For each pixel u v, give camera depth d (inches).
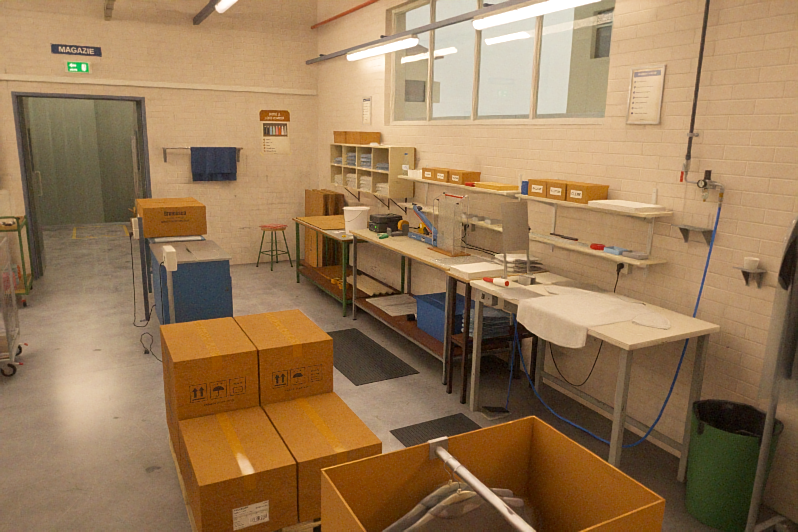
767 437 97.42
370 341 206.72
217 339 121.88
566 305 129.52
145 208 227.21
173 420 119.23
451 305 161.38
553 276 156.92
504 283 142.99
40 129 417.41
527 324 130.32
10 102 260.53
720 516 109.91
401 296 231.75
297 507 101.70
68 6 262.96
